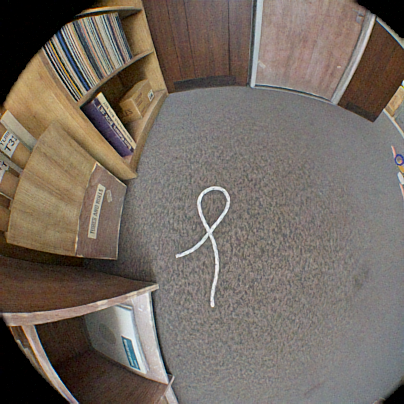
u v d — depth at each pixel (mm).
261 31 363
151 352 283
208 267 452
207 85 800
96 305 152
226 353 344
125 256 460
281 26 289
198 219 503
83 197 303
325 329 347
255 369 309
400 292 313
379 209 496
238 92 782
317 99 809
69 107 142
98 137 296
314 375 251
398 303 289
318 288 410
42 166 128
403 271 357
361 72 367
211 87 816
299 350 326
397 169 604
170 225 498
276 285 426
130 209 521
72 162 239
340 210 502
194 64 608
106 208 420
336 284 407
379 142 692
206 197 528
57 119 144
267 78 762
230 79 756
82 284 213
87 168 309
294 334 357
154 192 541
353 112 807
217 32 371
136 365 229
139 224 501
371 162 600
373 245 441
